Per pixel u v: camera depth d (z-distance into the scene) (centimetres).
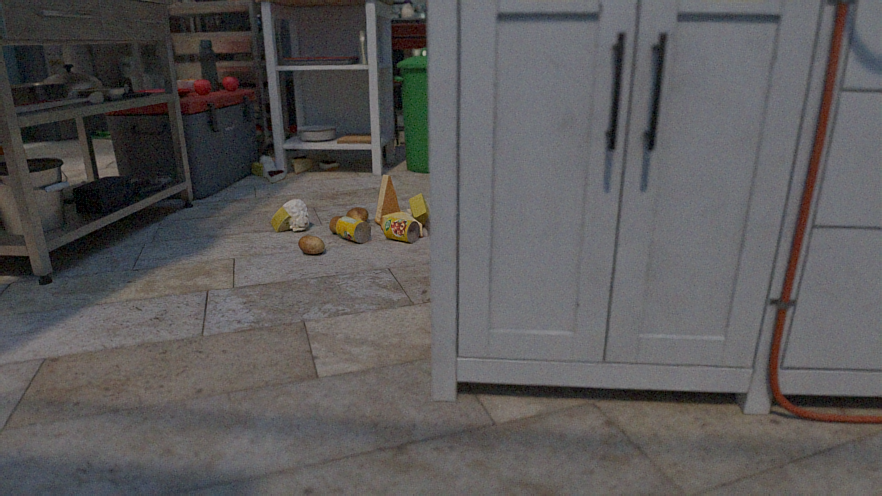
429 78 86.7
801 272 91.9
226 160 271.8
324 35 313.6
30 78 416.4
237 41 309.2
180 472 87.8
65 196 204.1
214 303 147.9
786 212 88.2
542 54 84.9
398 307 145.2
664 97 84.4
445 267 96.8
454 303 98.9
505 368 102.5
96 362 119.3
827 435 94.7
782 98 82.8
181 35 308.8
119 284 160.2
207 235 202.8
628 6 80.8
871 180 85.3
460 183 91.9
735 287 93.3
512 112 88.1
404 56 446.6
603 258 93.8
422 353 123.1
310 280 162.5
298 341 128.3
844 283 91.2
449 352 102.2
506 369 102.5
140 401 105.9
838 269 90.5
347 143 298.0
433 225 94.5
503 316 99.9
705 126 86.0
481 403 106.0
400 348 125.2
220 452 92.4
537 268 96.3
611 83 84.5
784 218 88.7
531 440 95.2
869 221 87.4
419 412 102.9
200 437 96.0
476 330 100.5
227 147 272.1
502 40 84.8
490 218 93.4
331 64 284.3
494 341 100.9
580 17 82.6
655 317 97.2
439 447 93.7
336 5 305.5
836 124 83.2
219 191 267.0
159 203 246.8
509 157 90.5
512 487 84.8
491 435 96.6
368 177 293.4
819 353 95.7
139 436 96.0
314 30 313.2
